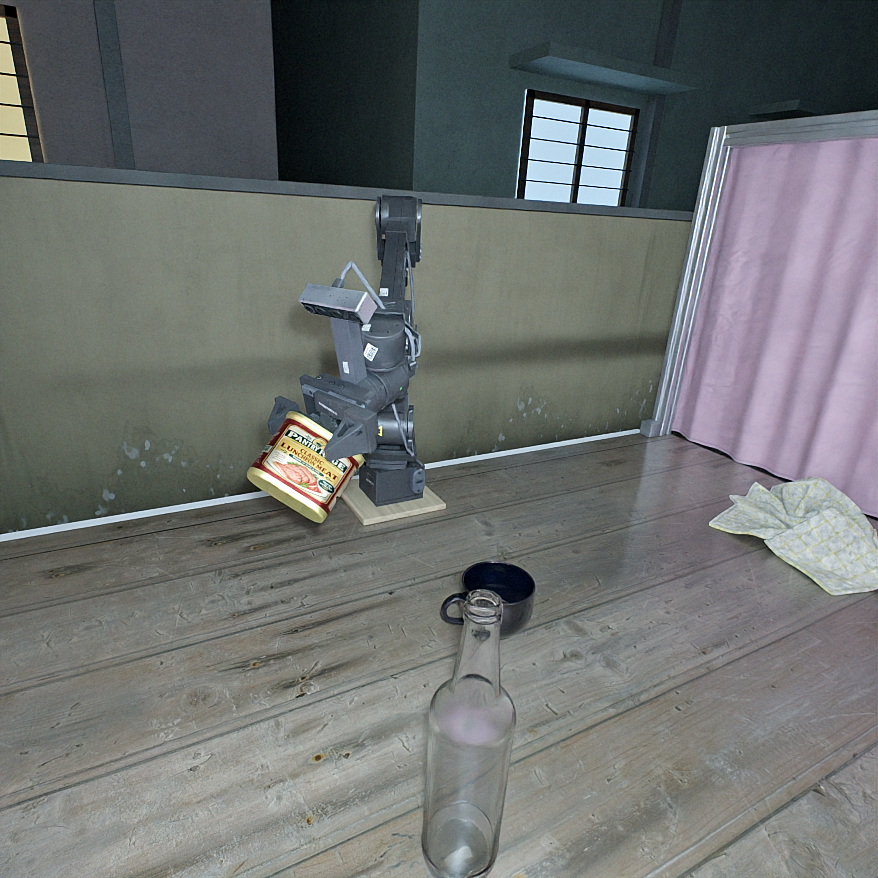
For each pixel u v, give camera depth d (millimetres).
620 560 952
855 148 1103
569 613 817
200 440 2553
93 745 581
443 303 2871
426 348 2916
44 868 473
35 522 2360
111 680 660
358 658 713
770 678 719
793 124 1137
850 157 1114
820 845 526
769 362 1290
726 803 559
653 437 1513
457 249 2803
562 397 3463
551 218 2987
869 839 534
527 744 610
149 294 2261
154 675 670
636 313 3502
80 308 2171
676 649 759
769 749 621
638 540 1016
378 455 1026
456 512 1075
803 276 1215
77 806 522
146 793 537
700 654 753
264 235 2379
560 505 1124
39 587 807
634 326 3532
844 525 948
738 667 734
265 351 2548
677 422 1560
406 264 1127
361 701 651
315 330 2619
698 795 566
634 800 557
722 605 854
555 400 3446
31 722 602
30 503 2327
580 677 703
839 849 523
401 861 493
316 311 649
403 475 1060
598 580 896
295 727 614
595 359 3479
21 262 2041
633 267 3362
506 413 3307
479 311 2984
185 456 2548
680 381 1486
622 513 1107
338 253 2545
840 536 950
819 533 962
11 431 2208
